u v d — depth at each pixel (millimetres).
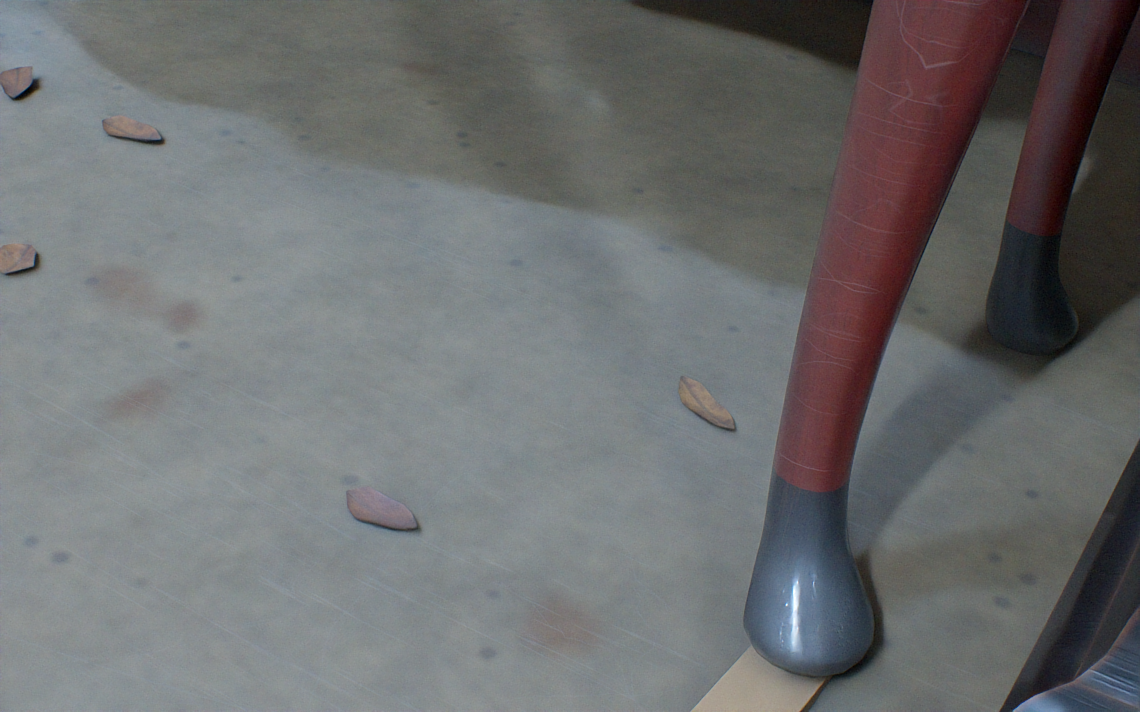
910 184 369
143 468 508
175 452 517
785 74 810
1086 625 345
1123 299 650
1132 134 790
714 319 611
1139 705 323
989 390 586
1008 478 541
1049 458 553
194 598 461
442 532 495
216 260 617
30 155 677
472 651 453
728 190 699
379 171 688
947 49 341
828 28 869
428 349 578
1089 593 356
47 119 706
